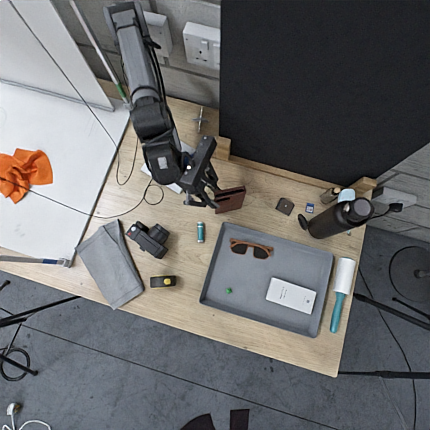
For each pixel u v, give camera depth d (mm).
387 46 381
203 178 632
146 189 829
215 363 1446
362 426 1381
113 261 768
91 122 866
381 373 1025
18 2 551
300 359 731
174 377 1432
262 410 1398
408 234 1545
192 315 755
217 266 779
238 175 841
